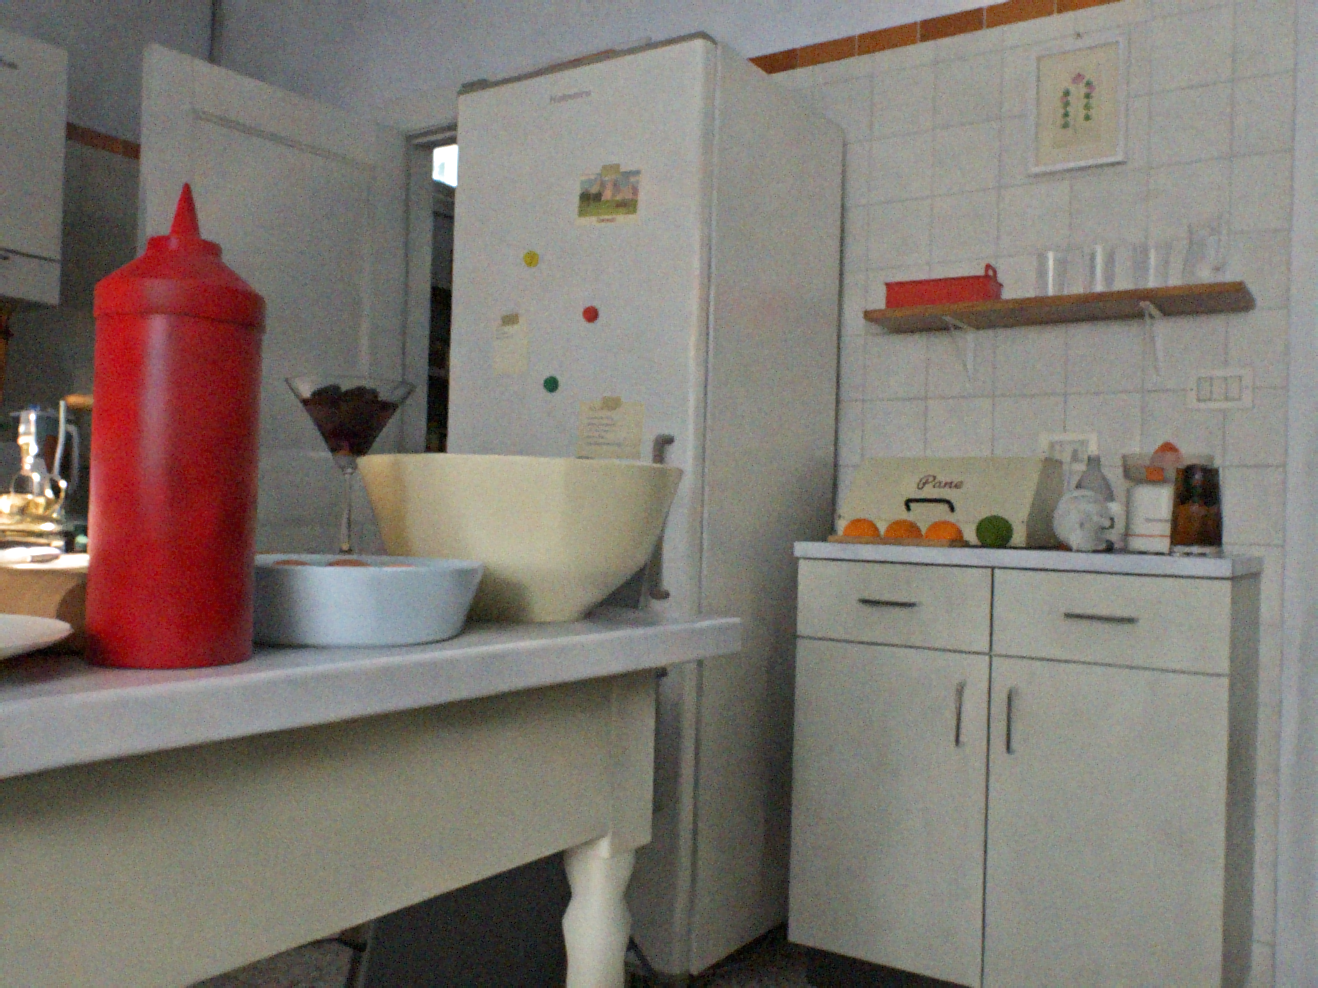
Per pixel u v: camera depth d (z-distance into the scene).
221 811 0.583
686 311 2.078
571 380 2.218
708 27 2.907
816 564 2.230
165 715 0.500
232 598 0.565
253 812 0.599
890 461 2.423
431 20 3.442
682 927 2.069
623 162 2.164
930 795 2.093
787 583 2.391
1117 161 2.340
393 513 0.815
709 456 2.118
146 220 2.834
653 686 0.914
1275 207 2.197
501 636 0.734
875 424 2.632
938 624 2.093
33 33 3.384
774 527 2.338
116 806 0.536
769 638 2.329
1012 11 2.480
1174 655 1.875
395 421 3.444
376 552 3.397
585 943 0.883
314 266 3.218
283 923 0.617
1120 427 2.340
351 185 3.311
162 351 0.544
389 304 3.420
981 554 2.038
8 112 3.013
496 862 0.760
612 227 2.174
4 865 0.493
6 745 0.444
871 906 2.150
